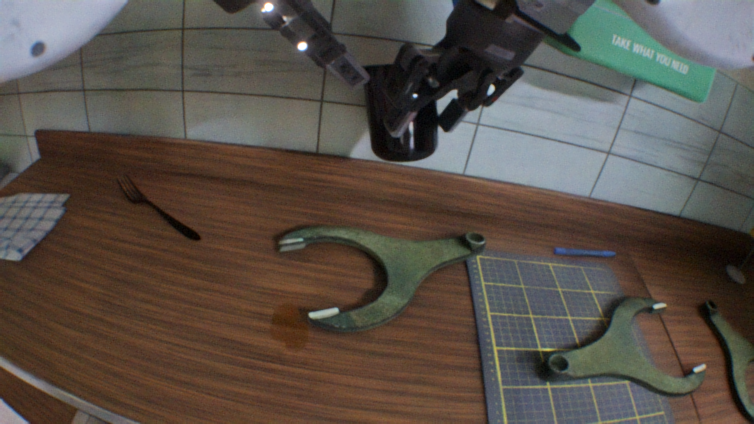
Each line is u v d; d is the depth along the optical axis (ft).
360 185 1.890
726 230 1.849
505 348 1.259
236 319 1.235
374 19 1.462
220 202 1.757
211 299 1.287
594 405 1.064
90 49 1.540
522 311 1.413
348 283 1.449
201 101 1.725
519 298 1.470
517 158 1.792
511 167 1.824
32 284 1.139
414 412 1.038
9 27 0.228
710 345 1.297
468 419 1.028
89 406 0.843
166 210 1.654
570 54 1.139
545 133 1.700
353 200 1.903
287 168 1.862
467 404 1.073
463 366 1.193
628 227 1.905
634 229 1.909
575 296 1.508
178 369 1.033
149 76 1.646
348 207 1.849
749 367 1.163
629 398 1.081
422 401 1.072
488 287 1.505
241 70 1.626
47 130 1.811
